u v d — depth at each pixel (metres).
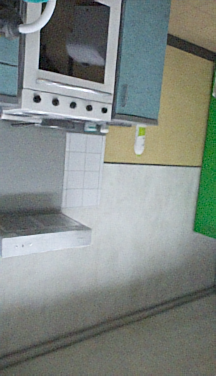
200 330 2.987
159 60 1.919
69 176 2.387
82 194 2.485
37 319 2.439
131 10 1.737
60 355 2.470
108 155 2.574
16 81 1.433
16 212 2.183
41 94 1.536
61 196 2.374
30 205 2.236
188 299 3.516
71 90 1.621
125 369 2.380
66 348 2.559
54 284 2.477
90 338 2.717
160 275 3.227
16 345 2.368
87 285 2.677
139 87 1.863
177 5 2.189
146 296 3.154
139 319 3.082
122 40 1.737
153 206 2.993
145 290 3.129
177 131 3.012
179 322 3.093
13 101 1.434
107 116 1.789
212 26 2.499
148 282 3.136
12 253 1.735
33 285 2.367
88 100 1.698
